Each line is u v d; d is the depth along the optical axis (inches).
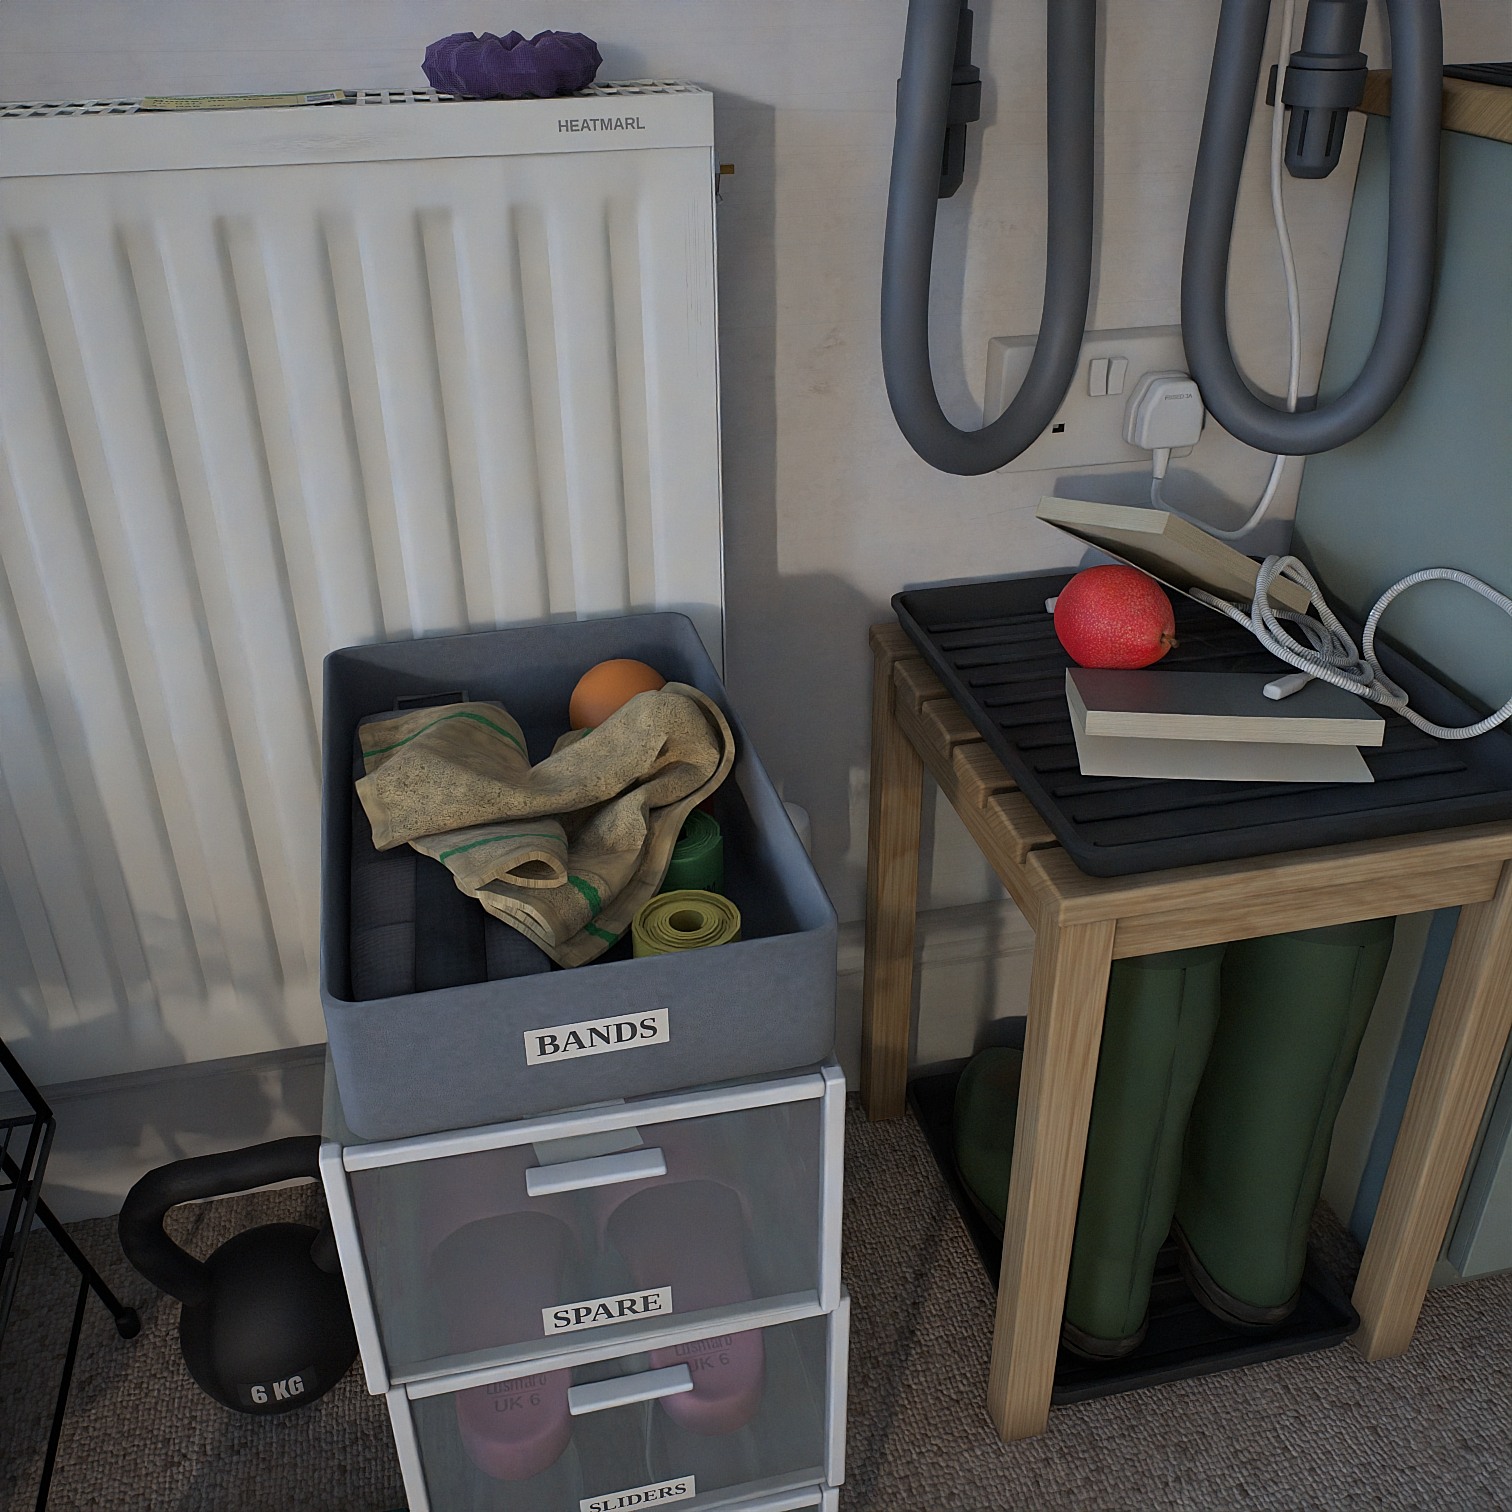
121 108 29.89
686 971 24.20
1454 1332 42.17
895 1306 43.13
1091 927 30.92
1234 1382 40.83
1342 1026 35.65
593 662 35.58
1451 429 36.15
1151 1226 38.23
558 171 31.01
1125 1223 38.03
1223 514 43.70
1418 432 37.37
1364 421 37.56
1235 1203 39.66
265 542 33.46
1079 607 36.96
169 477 32.42
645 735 28.87
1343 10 34.77
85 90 32.02
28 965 37.59
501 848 26.01
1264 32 34.85
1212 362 38.36
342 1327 39.29
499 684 35.27
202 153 29.27
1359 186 38.47
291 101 30.21
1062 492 42.14
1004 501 41.87
